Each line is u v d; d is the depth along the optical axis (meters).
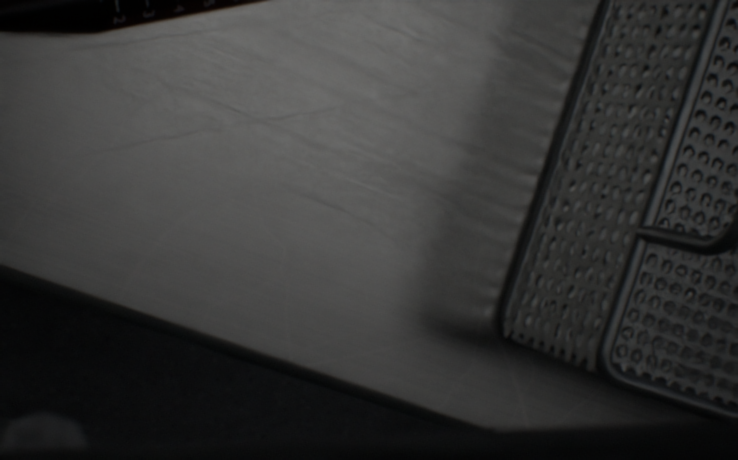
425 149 0.360
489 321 0.373
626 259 0.329
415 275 0.363
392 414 1.352
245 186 0.343
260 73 0.341
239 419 1.294
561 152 0.371
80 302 0.332
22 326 1.210
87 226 0.329
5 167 0.321
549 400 0.382
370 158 0.354
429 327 0.366
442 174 0.362
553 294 0.355
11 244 0.323
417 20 0.355
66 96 0.324
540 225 0.370
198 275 0.341
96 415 1.243
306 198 0.349
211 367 1.278
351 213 0.354
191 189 0.338
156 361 1.258
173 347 1.262
